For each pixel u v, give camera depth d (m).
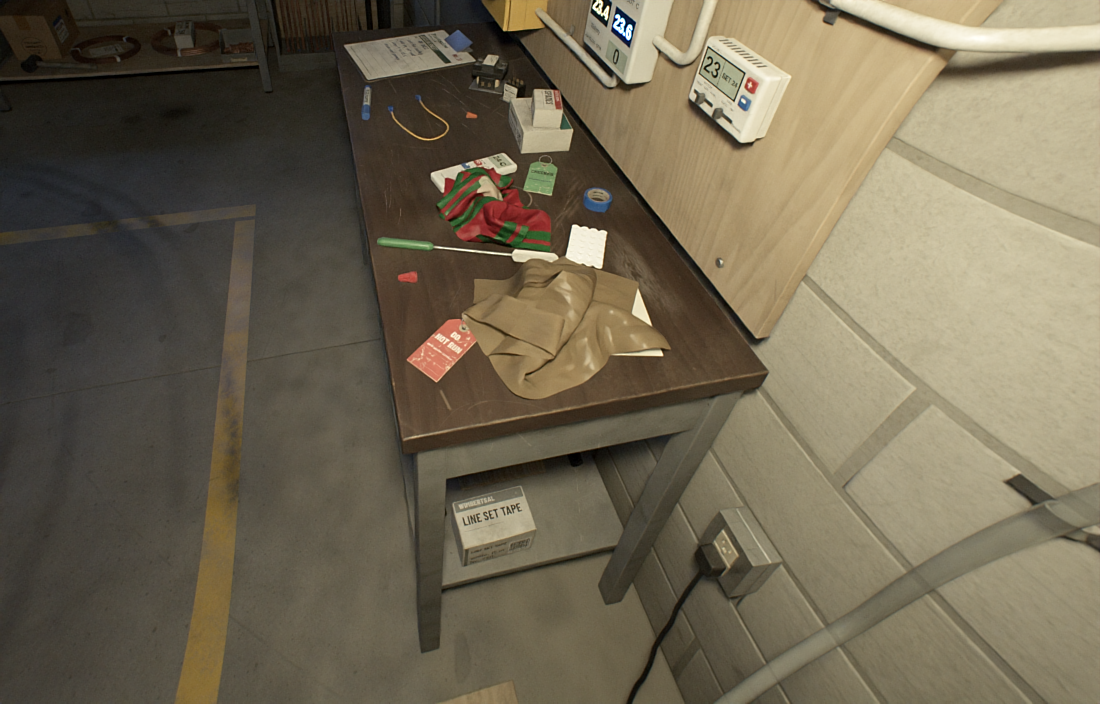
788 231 0.667
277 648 1.257
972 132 0.542
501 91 1.359
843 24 0.572
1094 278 0.501
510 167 1.092
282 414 1.669
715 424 0.854
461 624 1.287
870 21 0.529
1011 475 0.574
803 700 0.890
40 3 3.011
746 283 0.747
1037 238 0.519
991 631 0.636
